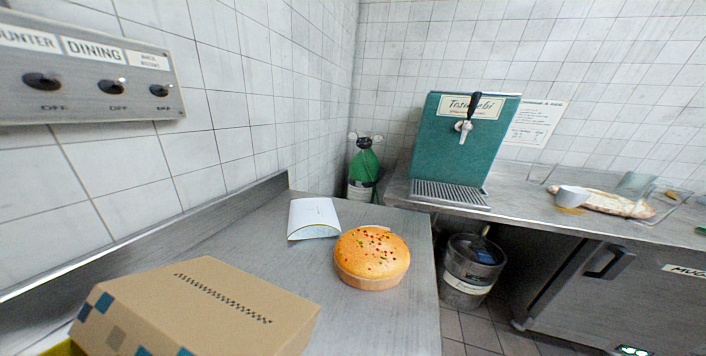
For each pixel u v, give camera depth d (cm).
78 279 27.0
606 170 101.4
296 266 39.0
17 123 19.7
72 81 22.1
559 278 73.3
